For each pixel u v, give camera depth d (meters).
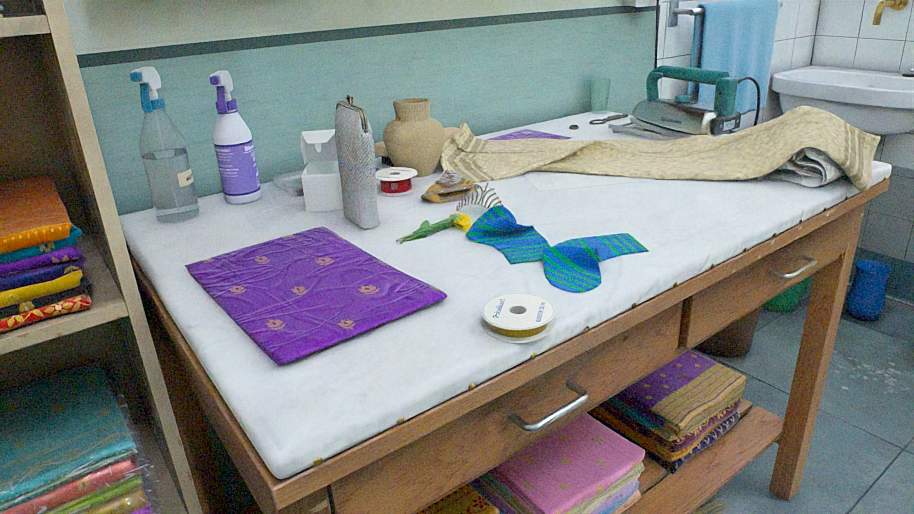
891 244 2.224
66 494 0.795
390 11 1.207
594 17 1.546
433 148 1.099
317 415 0.518
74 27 0.903
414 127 1.080
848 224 1.137
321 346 0.600
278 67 1.106
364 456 0.532
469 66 1.359
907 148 2.100
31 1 0.758
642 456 1.172
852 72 2.085
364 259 0.792
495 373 0.601
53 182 0.877
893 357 1.939
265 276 0.754
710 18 1.679
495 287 0.721
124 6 0.934
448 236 0.868
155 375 0.809
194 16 0.998
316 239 0.856
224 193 1.029
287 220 0.950
